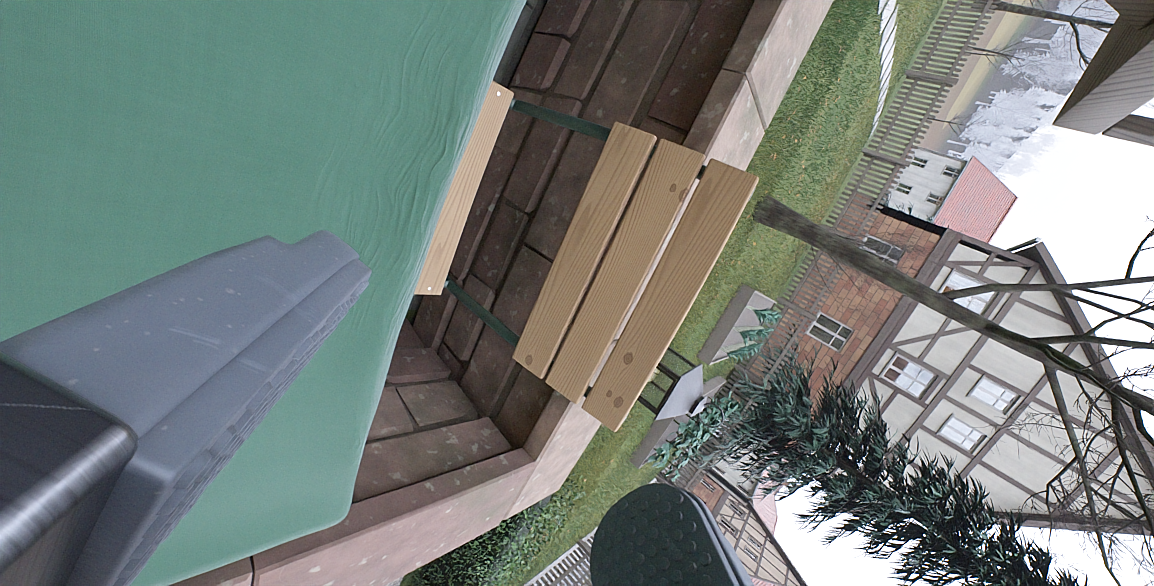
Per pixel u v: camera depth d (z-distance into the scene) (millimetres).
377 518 530
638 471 6714
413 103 243
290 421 299
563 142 903
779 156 3120
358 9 193
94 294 168
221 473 273
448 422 875
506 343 965
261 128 190
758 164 2843
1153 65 205
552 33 948
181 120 163
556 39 927
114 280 172
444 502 621
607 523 101
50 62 122
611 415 559
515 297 955
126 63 138
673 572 78
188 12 145
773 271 5955
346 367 309
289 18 173
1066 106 287
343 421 336
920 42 6599
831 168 5405
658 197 499
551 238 888
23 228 137
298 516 354
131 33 135
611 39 833
